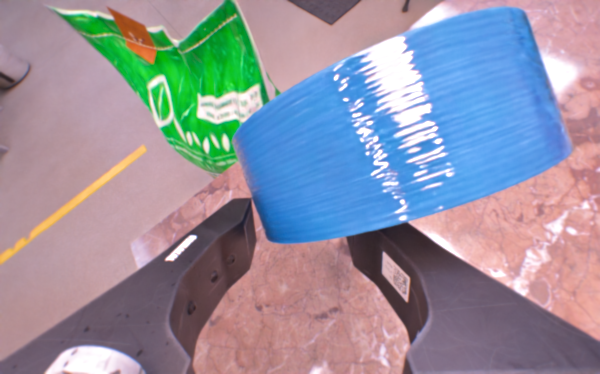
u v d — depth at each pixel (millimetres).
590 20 356
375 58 69
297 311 304
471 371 50
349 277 304
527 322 59
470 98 68
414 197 70
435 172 69
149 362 54
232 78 468
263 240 348
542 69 81
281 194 90
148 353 56
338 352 278
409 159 69
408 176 70
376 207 73
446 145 68
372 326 280
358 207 75
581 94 321
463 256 285
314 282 312
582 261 258
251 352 299
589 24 354
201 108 536
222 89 480
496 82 70
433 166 69
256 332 306
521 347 54
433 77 68
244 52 417
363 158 72
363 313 287
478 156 68
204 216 385
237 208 112
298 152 81
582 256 260
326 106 74
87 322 63
